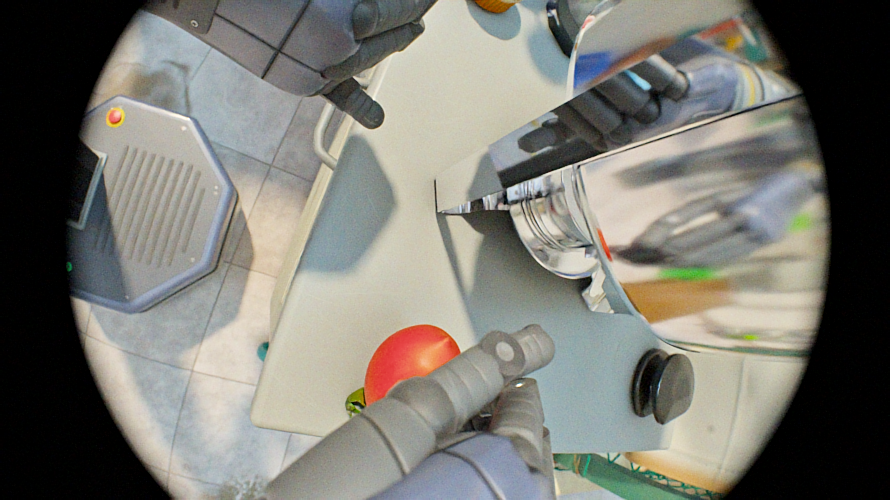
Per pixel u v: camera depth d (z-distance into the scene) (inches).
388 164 9.32
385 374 6.65
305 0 3.56
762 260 3.63
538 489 2.79
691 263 4.43
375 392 6.71
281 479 2.46
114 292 24.64
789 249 3.30
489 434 3.26
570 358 11.96
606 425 12.65
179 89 36.40
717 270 4.17
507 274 10.95
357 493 2.34
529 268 11.43
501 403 4.40
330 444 2.74
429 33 10.45
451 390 3.66
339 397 8.05
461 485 2.55
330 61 4.46
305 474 2.44
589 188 5.40
